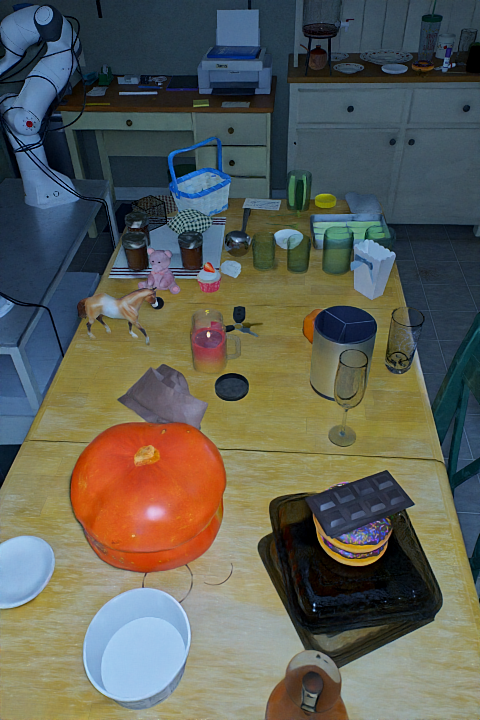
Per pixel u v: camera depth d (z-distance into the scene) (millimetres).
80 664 844
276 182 3566
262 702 801
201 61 2920
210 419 1206
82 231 2143
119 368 1335
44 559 961
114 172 3608
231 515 1028
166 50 3116
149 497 822
